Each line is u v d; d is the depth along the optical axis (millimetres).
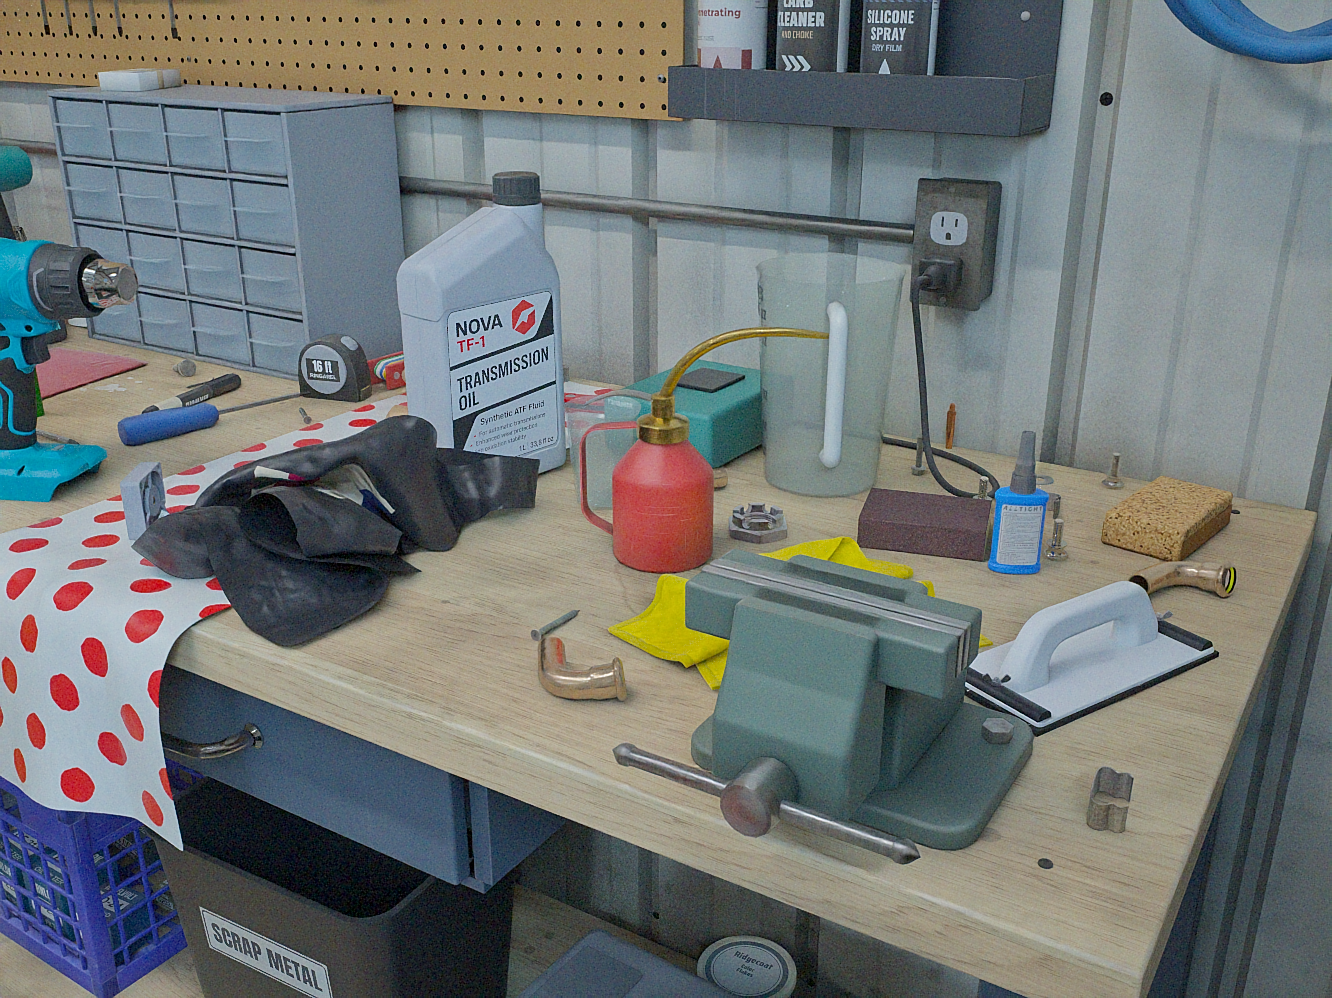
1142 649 840
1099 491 1125
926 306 1214
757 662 631
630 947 1393
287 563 919
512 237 1057
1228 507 1041
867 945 1503
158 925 1605
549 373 1129
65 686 922
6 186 1514
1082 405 1164
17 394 1091
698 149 1287
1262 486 1104
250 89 1519
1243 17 910
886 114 1081
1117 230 1099
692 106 1174
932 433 1251
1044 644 788
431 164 1477
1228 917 1260
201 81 1594
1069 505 1094
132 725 893
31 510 1079
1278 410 1077
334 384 1358
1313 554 1118
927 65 1084
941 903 617
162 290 1514
